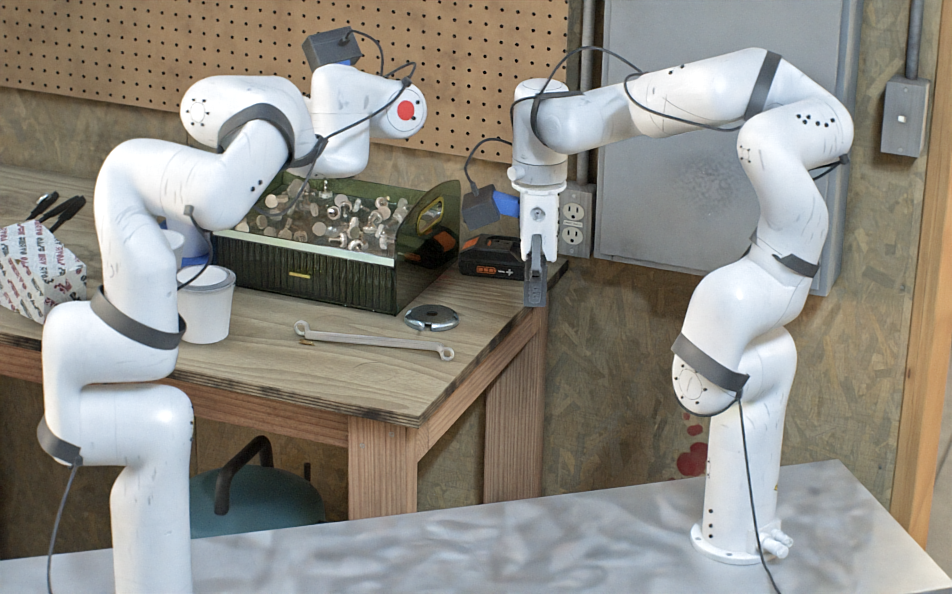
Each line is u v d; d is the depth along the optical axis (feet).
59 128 12.341
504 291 11.080
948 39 10.350
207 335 10.388
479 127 11.319
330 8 11.381
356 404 9.884
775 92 9.221
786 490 10.208
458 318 10.733
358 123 9.078
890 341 11.003
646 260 10.951
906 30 10.409
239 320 10.672
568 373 11.727
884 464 11.254
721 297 8.938
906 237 10.779
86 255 11.361
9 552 13.610
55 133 12.362
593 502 10.060
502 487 11.979
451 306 10.893
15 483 13.389
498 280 11.205
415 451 10.094
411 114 9.426
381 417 9.860
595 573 9.481
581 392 11.740
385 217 11.167
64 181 12.332
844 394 11.197
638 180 10.812
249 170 8.317
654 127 9.348
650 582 9.423
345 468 12.459
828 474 10.361
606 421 11.748
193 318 10.340
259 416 10.375
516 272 11.184
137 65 11.922
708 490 9.610
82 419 8.526
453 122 11.362
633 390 11.624
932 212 10.684
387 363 10.277
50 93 12.279
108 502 13.172
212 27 11.671
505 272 11.196
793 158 8.776
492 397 11.800
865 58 10.531
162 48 11.828
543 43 11.026
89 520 13.277
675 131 9.325
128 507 8.686
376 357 10.333
